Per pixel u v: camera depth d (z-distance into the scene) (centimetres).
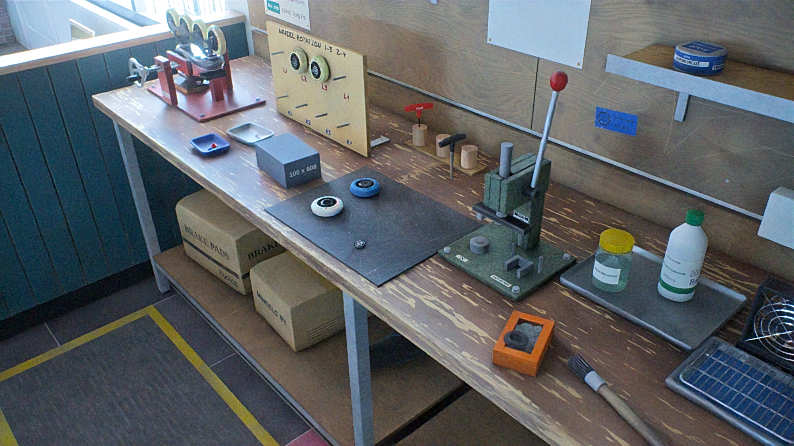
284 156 174.3
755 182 134.4
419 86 202.3
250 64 262.7
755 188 134.9
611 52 148.2
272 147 179.1
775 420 105.3
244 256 239.6
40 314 265.4
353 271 142.6
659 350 120.0
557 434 104.9
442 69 191.8
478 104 186.0
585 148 163.5
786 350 115.6
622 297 132.8
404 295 135.1
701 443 102.4
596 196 166.5
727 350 118.7
